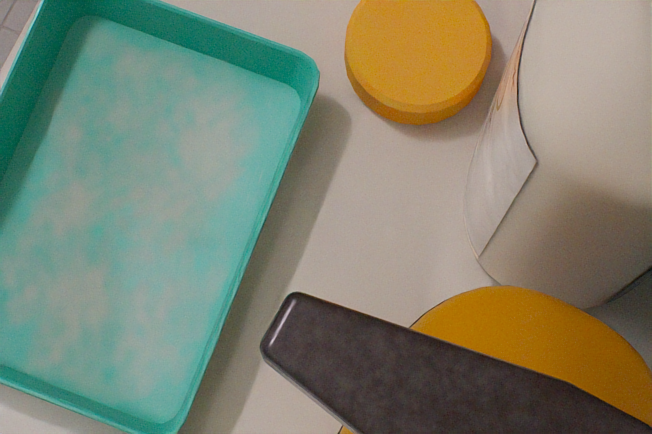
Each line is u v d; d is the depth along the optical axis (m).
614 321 0.402
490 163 0.336
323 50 0.422
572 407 0.178
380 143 0.415
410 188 0.412
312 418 0.395
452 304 0.267
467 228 0.393
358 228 0.409
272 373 0.398
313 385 0.179
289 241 0.408
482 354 0.180
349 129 0.416
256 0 0.426
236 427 0.394
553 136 0.276
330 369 0.179
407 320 0.402
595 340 0.260
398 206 0.410
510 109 0.300
